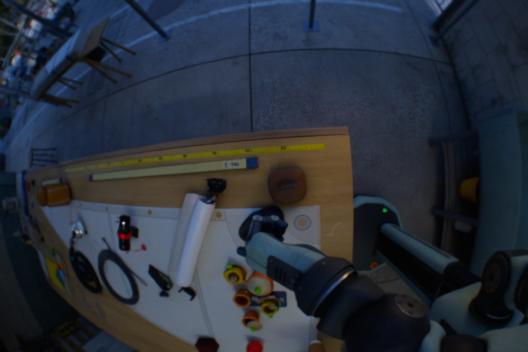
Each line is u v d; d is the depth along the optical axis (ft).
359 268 3.271
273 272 0.563
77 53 2.743
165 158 1.769
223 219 1.694
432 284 1.440
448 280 1.222
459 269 1.192
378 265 3.230
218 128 4.448
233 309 1.668
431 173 3.893
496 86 2.293
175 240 1.611
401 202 3.974
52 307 3.290
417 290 1.670
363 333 0.284
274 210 1.566
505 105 2.140
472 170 3.201
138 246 1.797
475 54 2.672
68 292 2.094
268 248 0.581
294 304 1.608
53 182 2.063
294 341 1.592
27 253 3.121
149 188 1.786
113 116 4.868
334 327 0.369
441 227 3.806
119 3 5.303
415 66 3.965
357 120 4.130
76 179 1.965
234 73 4.447
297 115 4.270
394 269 2.386
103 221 1.871
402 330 0.237
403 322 0.252
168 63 4.677
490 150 1.876
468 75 3.254
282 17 4.365
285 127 4.291
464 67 3.313
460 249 3.172
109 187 1.861
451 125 3.828
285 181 1.516
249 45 4.455
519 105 1.656
